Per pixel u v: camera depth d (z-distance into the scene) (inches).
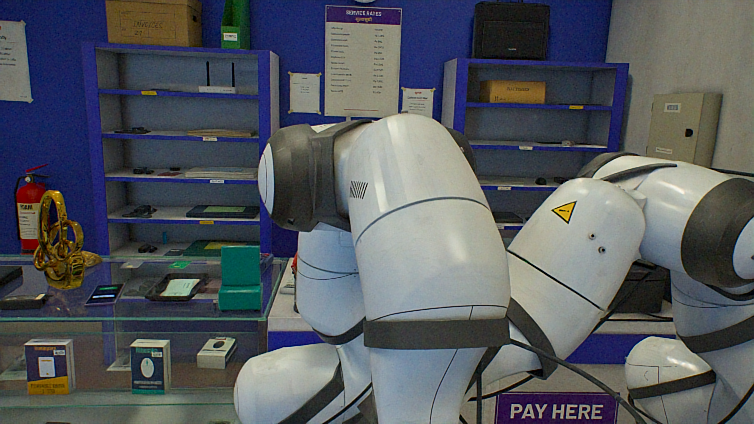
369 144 17.03
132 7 107.87
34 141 125.29
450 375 15.62
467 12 125.24
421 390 15.56
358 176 16.79
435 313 14.28
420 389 15.53
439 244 14.44
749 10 84.13
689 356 29.69
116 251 122.16
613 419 60.71
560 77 128.96
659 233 21.33
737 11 86.63
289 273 70.35
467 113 129.32
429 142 16.53
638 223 20.48
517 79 128.46
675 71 101.93
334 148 19.22
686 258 20.55
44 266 63.37
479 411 17.26
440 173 15.74
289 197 19.24
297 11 123.05
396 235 14.87
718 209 19.67
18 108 123.73
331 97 126.90
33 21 120.43
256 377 26.70
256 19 122.88
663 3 106.47
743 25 85.24
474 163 21.57
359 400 27.45
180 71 123.74
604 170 24.19
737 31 86.46
